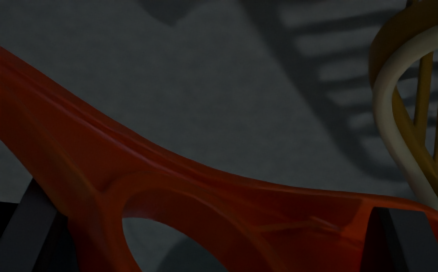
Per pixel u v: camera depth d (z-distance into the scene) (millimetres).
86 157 127
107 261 112
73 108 131
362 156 295
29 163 123
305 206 148
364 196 150
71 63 275
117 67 275
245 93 278
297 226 145
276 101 280
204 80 276
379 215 130
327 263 146
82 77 279
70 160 120
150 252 343
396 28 154
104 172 127
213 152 299
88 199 118
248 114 285
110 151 132
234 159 301
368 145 291
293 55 265
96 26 263
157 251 343
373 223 133
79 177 119
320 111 281
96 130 132
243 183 143
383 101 157
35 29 266
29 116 122
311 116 283
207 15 257
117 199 120
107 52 270
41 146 122
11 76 129
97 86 281
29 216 119
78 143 128
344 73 269
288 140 292
